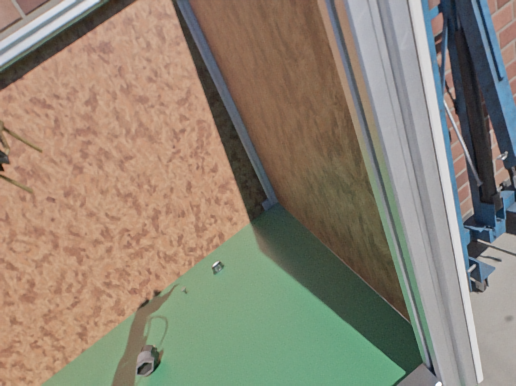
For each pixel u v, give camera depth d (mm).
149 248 1038
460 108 1493
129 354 768
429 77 142
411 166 161
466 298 202
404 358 298
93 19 808
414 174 163
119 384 655
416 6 129
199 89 944
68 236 942
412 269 179
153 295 1092
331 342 375
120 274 1031
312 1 203
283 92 373
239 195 1090
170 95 922
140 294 1075
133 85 882
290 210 892
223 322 596
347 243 426
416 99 143
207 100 961
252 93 578
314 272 540
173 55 894
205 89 950
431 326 198
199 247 1097
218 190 1058
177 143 969
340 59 143
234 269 810
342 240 447
